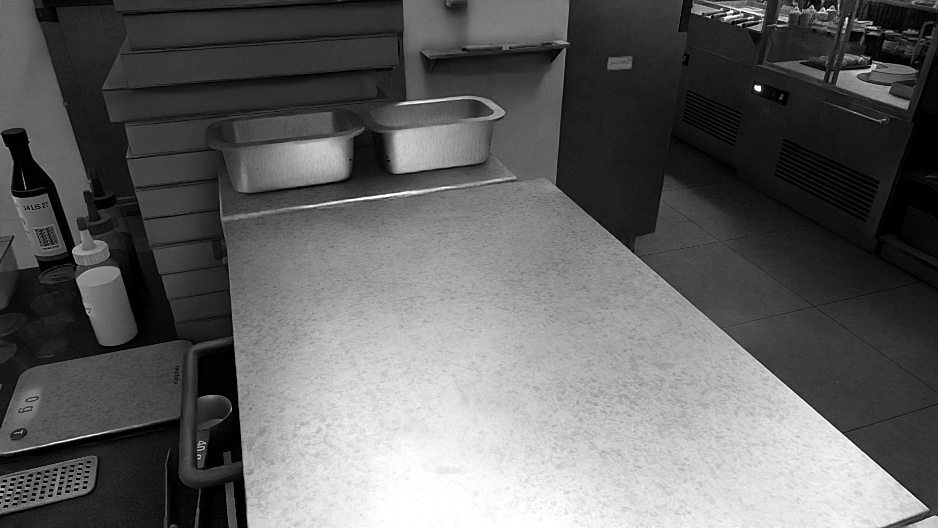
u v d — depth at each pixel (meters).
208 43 0.797
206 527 0.703
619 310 0.569
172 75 0.794
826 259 3.060
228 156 0.737
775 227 3.341
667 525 0.380
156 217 0.873
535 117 2.478
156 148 0.828
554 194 0.778
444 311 0.567
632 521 0.382
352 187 0.784
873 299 2.769
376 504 0.392
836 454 0.427
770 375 0.495
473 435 0.440
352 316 0.560
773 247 3.159
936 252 2.823
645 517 0.384
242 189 0.759
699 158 4.166
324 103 0.881
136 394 0.858
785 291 2.821
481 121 0.797
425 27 2.183
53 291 1.104
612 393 0.477
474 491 0.400
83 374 0.892
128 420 0.817
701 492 0.400
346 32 0.848
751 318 2.646
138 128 0.810
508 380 0.489
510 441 0.436
